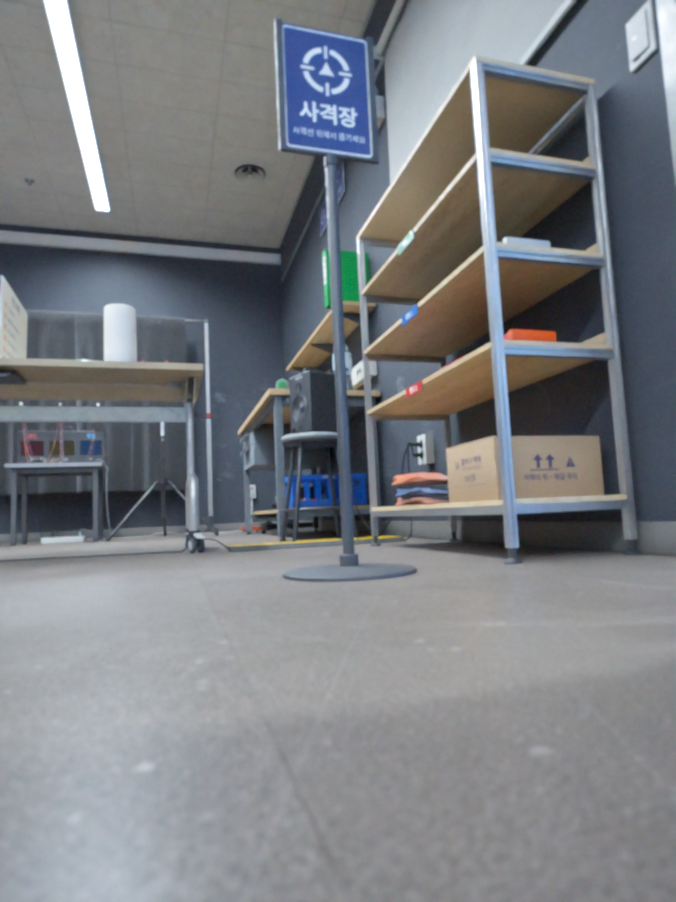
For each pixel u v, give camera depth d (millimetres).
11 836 234
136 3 2934
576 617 627
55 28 3003
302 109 1266
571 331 1575
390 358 2168
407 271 1960
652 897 181
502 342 1278
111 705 396
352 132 1295
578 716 337
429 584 955
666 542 1272
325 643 556
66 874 207
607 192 1438
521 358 1404
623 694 372
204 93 3576
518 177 1427
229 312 5487
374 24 3014
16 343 2369
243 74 3436
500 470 1263
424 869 200
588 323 1510
